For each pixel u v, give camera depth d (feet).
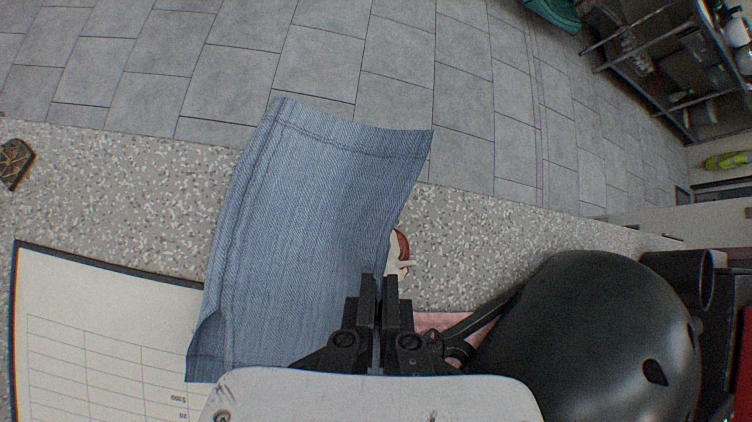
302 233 0.669
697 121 6.778
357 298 0.494
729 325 0.922
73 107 2.824
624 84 6.544
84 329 0.489
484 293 0.817
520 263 0.866
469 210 0.828
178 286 0.582
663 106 6.201
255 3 3.743
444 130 4.373
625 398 0.416
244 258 0.602
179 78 3.348
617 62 5.252
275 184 0.655
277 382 0.265
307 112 0.695
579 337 0.554
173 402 0.536
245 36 3.662
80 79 2.869
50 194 0.504
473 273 0.813
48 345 0.447
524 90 5.019
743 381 0.811
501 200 0.866
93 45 2.945
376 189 0.613
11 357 0.407
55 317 0.465
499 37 5.027
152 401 0.519
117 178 0.571
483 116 4.627
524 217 0.888
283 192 0.664
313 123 0.698
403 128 4.182
